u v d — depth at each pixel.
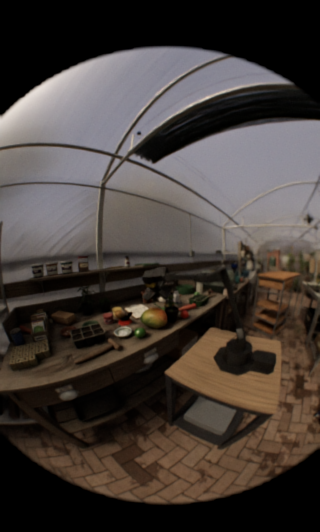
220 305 1.260
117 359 0.449
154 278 0.614
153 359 0.586
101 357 0.446
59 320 0.645
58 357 0.374
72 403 0.445
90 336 0.509
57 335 0.531
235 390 0.314
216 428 0.384
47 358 0.341
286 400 0.470
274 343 0.514
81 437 0.283
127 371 0.502
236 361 0.426
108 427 0.473
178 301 1.172
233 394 0.299
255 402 0.232
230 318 1.956
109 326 0.721
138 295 1.313
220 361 0.481
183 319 0.827
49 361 0.329
